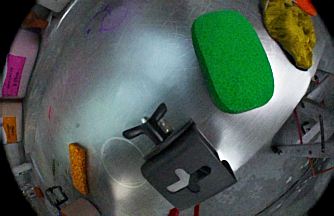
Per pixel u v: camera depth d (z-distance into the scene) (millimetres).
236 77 92
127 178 164
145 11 150
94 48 171
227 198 976
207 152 72
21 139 211
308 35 78
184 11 138
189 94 141
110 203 178
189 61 140
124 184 166
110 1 166
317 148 313
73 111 186
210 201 1014
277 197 839
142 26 151
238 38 90
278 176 853
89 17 178
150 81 150
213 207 1008
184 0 137
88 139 178
